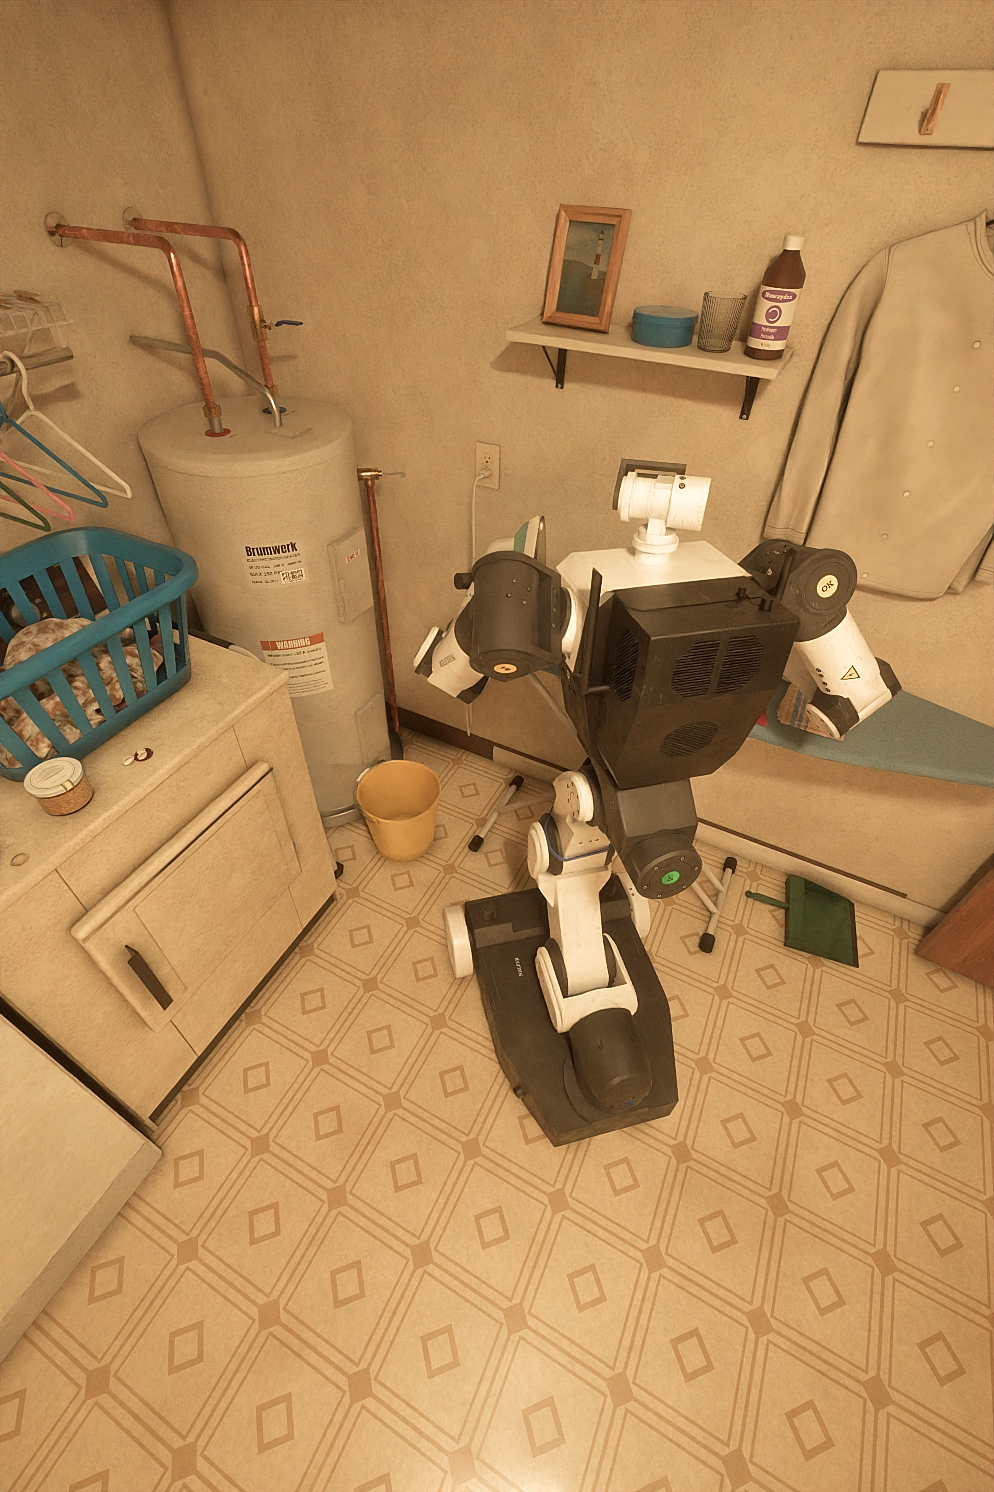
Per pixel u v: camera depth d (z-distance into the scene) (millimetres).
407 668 2415
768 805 2028
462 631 909
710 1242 1429
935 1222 1466
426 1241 1417
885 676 1014
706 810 2162
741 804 2076
